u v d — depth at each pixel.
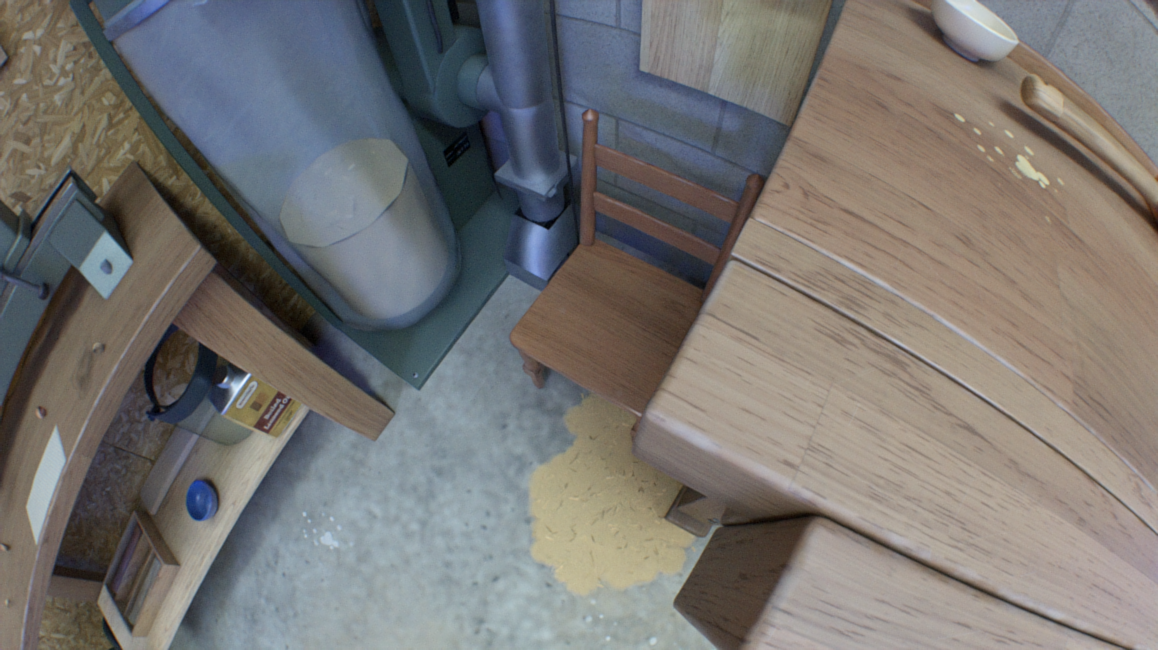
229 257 0.820
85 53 0.320
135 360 0.347
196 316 0.449
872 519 0.108
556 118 0.942
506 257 1.103
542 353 0.756
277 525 0.883
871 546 0.105
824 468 0.117
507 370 1.054
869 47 0.225
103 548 0.610
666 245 1.106
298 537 0.872
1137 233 0.154
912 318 0.137
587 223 0.797
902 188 0.165
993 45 0.199
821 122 0.185
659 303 0.788
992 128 0.191
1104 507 0.088
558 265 1.180
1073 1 0.192
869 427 0.121
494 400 1.022
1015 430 0.113
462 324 1.090
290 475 0.943
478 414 1.008
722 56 0.592
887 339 0.135
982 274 0.143
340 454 0.969
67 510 0.264
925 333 0.134
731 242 0.640
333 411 0.797
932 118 0.191
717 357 0.135
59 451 0.270
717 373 0.132
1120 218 0.160
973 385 0.123
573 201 0.849
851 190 0.164
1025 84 0.173
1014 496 0.102
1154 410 0.098
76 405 0.299
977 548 0.097
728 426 0.125
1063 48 0.248
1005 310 0.135
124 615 0.489
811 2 0.441
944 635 0.086
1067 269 0.143
